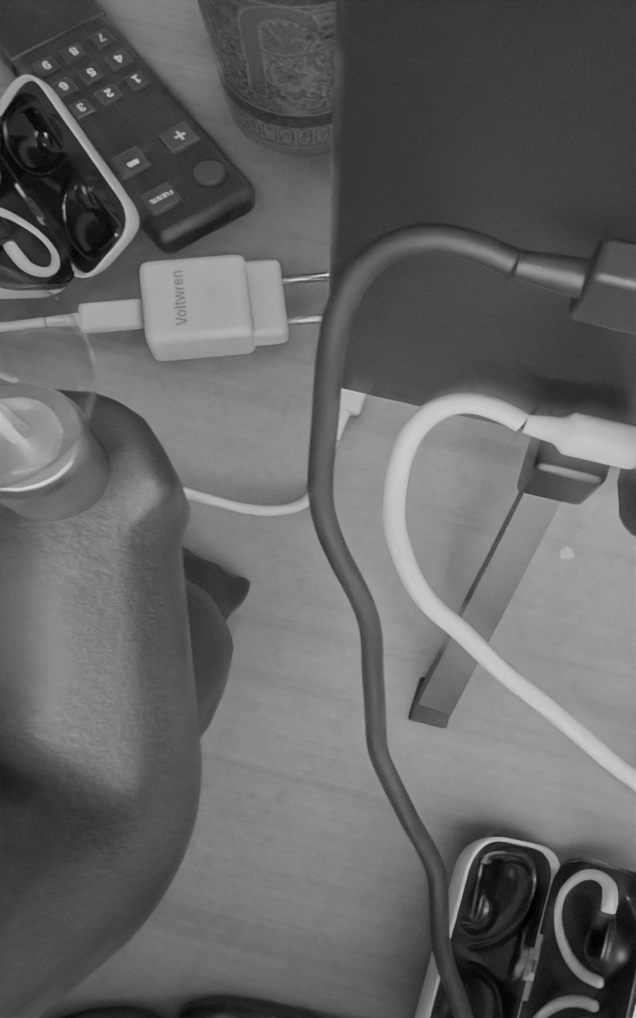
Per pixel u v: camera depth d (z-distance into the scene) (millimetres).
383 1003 381
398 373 340
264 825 395
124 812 244
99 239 430
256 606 414
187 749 260
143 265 422
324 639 411
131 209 417
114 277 445
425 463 427
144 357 437
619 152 200
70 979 229
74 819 234
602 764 352
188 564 387
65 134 437
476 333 295
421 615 413
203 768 400
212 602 340
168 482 249
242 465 427
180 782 257
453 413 295
